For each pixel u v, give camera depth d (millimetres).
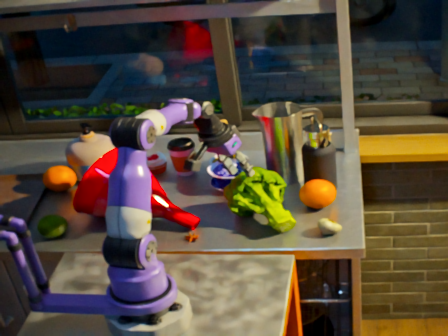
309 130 1704
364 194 2216
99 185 1664
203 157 2022
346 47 1794
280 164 1812
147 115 1320
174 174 1952
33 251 1334
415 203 2218
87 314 1455
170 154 1903
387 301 2465
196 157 1534
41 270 1362
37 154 2107
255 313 1415
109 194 1280
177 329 1365
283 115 1830
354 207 1732
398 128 2122
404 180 2173
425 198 2204
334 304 2341
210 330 1382
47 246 1699
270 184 1673
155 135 1291
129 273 1300
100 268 1592
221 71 2093
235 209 1679
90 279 1559
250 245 1634
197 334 1375
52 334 1407
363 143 2108
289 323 1657
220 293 1480
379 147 2079
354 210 1721
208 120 1510
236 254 1631
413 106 2140
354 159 1937
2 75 2168
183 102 1442
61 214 1821
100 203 1679
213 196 1835
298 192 1815
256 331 1368
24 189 1945
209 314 1425
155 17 1809
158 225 1739
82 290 1527
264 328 1374
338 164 1921
